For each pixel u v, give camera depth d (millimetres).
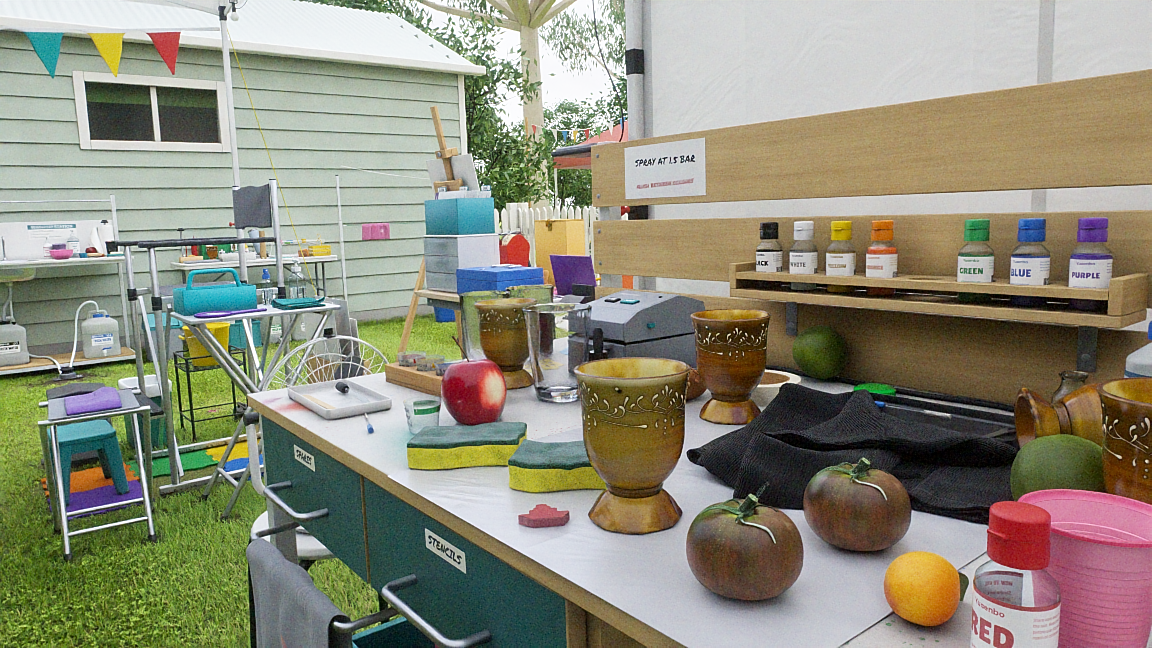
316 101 6841
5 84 5461
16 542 2430
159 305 2791
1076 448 519
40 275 5683
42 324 5724
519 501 644
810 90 1301
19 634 1881
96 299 5926
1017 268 822
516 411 947
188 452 3392
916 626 436
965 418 842
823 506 520
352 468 798
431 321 7371
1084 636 373
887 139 980
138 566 2206
